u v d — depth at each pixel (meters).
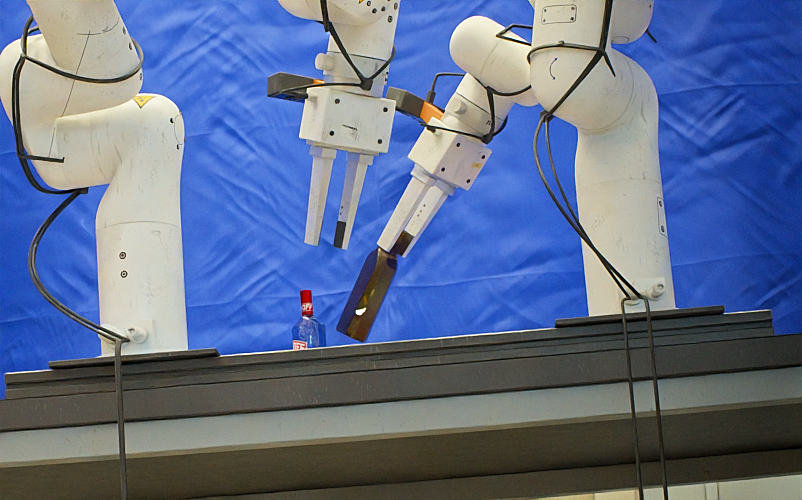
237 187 2.855
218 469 2.436
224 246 2.847
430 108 2.578
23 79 2.083
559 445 2.413
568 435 2.332
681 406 1.960
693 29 2.803
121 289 2.100
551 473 2.648
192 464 2.379
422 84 2.859
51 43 2.043
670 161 2.785
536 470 2.643
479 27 2.436
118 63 2.063
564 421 1.989
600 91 2.014
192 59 2.915
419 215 2.596
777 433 2.446
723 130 2.762
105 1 2.021
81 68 2.053
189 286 2.851
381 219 2.811
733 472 2.612
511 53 2.418
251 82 2.883
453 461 2.496
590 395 1.975
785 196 2.738
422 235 2.813
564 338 1.996
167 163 2.138
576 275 2.759
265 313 2.806
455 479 2.665
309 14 2.203
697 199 2.759
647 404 1.965
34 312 2.859
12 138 2.923
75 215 2.870
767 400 1.949
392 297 2.785
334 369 2.020
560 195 2.784
